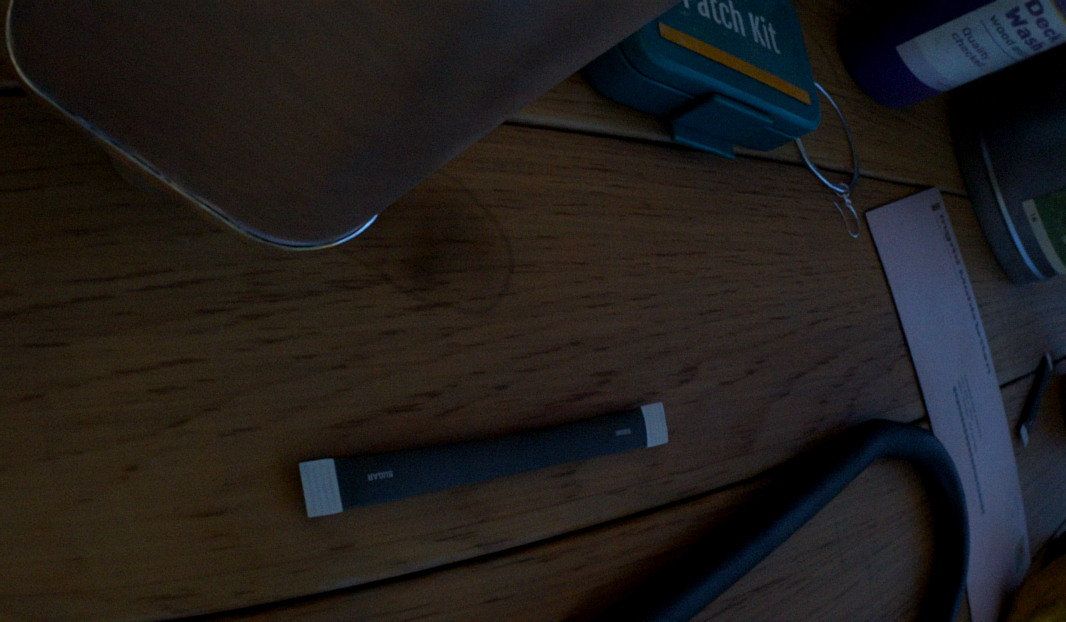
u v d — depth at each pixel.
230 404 0.167
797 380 0.290
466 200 0.219
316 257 0.188
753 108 0.267
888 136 0.395
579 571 0.211
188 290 0.167
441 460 0.188
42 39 0.110
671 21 0.246
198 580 0.153
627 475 0.229
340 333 0.187
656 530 0.231
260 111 0.111
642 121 0.272
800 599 0.264
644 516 0.232
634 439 0.226
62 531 0.138
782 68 0.281
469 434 0.202
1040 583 0.351
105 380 0.151
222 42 0.101
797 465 0.283
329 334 0.186
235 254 0.176
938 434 0.350
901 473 0.324
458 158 0.221
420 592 0.183
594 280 0.240
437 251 0.209
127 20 0.101
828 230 0.330
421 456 0.185
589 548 0.215
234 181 0.130
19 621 0.125
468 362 0.207
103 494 0.145
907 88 0.377
